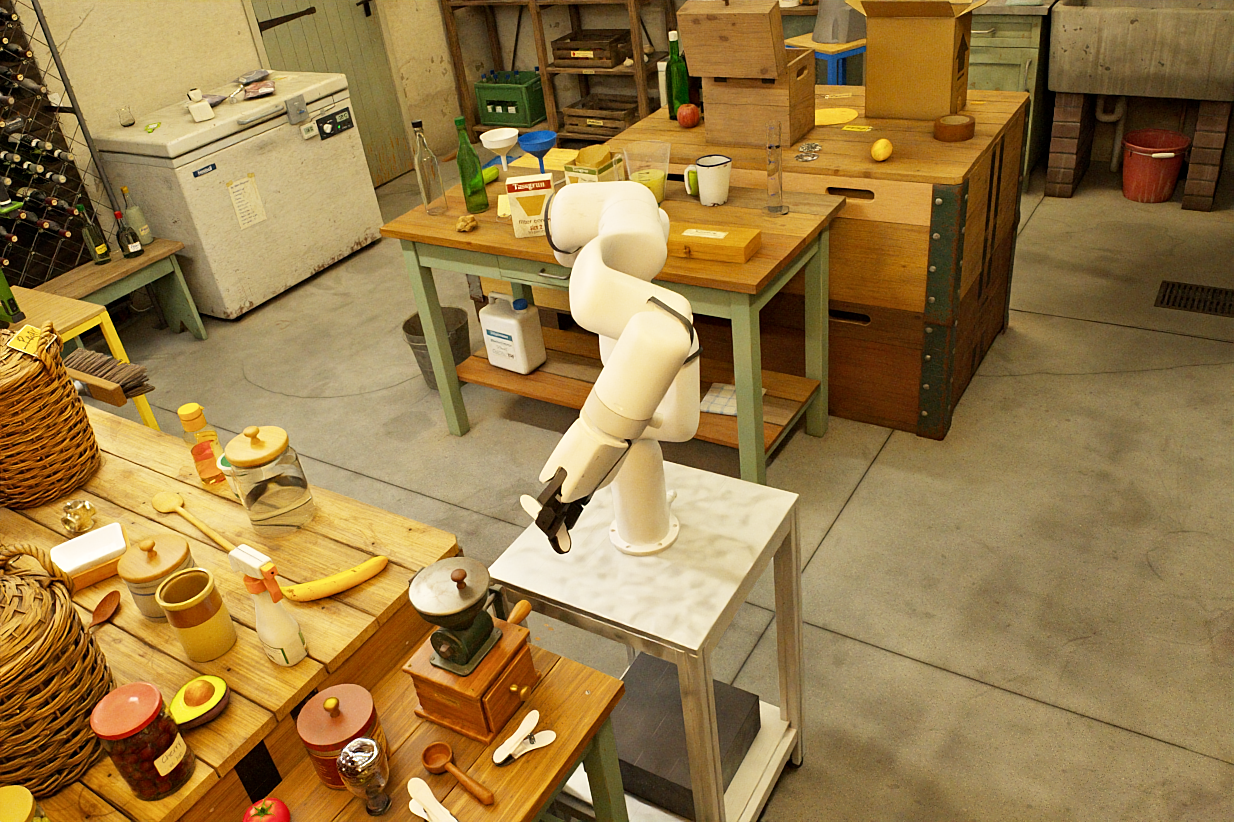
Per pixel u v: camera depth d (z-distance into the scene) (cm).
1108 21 398.4
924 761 211.3
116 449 197.2
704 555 165.4
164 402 394.4
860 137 298.8
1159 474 280.1
